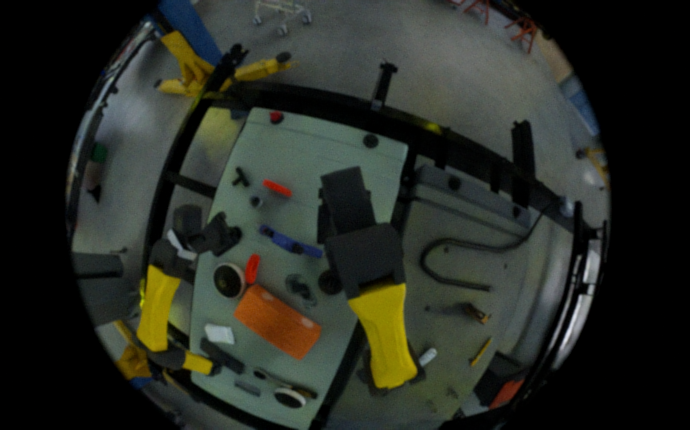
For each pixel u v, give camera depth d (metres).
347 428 0.497
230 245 0.483
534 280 1.082
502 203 0.615
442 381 0.520
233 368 0.532
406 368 0.212
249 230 0.615
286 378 0.543
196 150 1.271
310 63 1.348
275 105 0.754
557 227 1.130
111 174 1.297
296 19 1.459
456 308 0.565
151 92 1.419
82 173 0.911
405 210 0.672
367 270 0.199
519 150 0.759
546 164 1.213
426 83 1.309
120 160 1.312
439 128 0.628
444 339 0.550
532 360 0.941
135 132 1.347
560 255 1.091
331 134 0.652
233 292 0.562
